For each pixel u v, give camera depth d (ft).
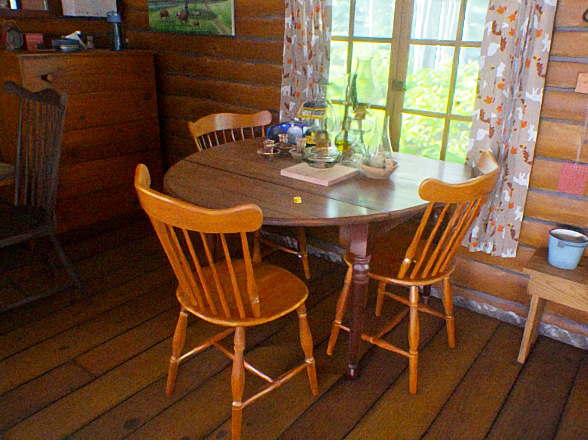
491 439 5.503
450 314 6.867
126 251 9.735
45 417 5.617
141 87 10.473
